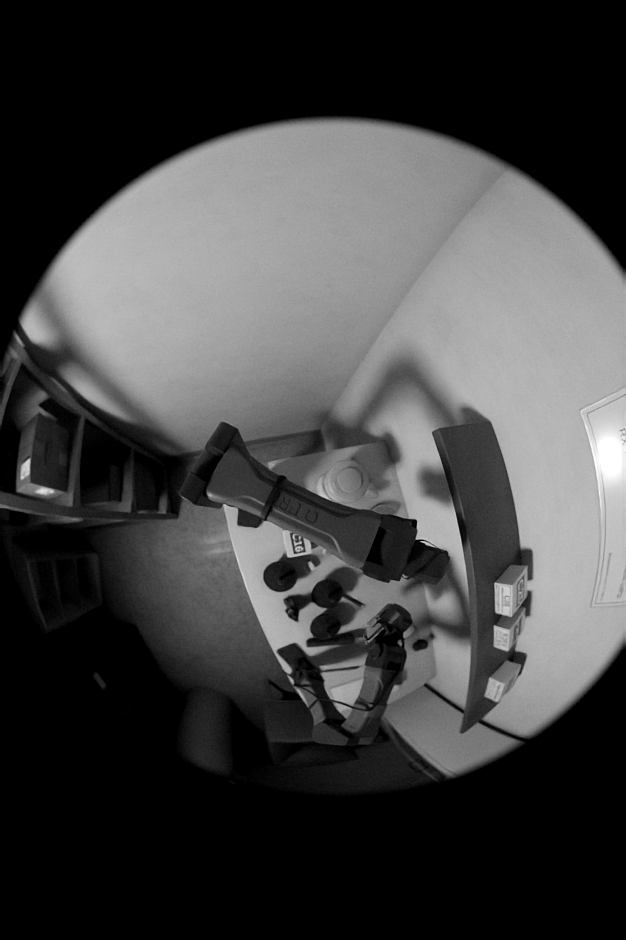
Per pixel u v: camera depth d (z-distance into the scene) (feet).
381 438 2.765
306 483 2.217
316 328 1.951
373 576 0.680
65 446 1.002
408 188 0.463
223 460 0.619
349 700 1.498
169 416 2.550
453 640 1.701
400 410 2.275
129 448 2.459
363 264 1.238
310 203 0.612
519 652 0.794
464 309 1.157
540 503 0.939
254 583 1.777
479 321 1.087
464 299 1.114
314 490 2.222
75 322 0.455
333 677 1.615
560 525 0.774
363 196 0.578
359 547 0.653
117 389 1.497
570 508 0.710
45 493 0.642
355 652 1.802
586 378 0.500
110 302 0.614
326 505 0.673
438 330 1.477
